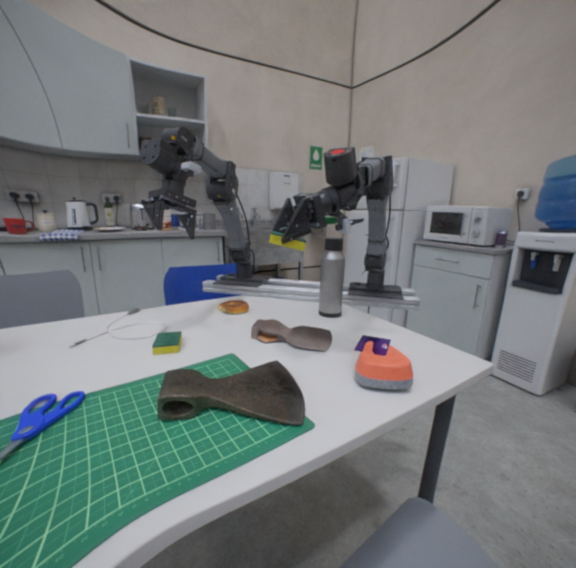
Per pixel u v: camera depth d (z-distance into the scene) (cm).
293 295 113.7
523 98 199.8
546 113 191.6
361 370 57.4
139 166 248.5
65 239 183.7
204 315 95.6
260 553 94.8
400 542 57.8
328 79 315.1
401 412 51.4
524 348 181.5
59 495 35.4
